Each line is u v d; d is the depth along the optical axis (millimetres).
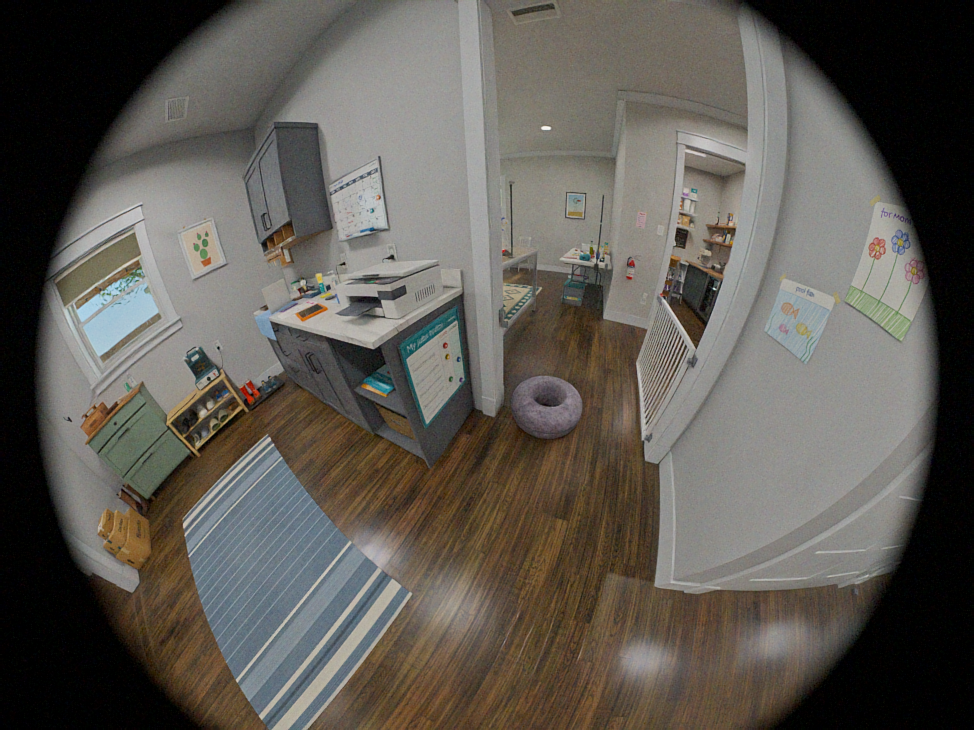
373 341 731
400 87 563
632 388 1805
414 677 441
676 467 994
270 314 1296
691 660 310
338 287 910
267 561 720
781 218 305
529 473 1276
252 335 1849
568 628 605
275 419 1644
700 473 750
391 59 447
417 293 911
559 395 1548
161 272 705
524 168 4136
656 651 414
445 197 900
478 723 283
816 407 229
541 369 2083
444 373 1210
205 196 825
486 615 687
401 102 621
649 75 725
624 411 1603
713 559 437
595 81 1073
